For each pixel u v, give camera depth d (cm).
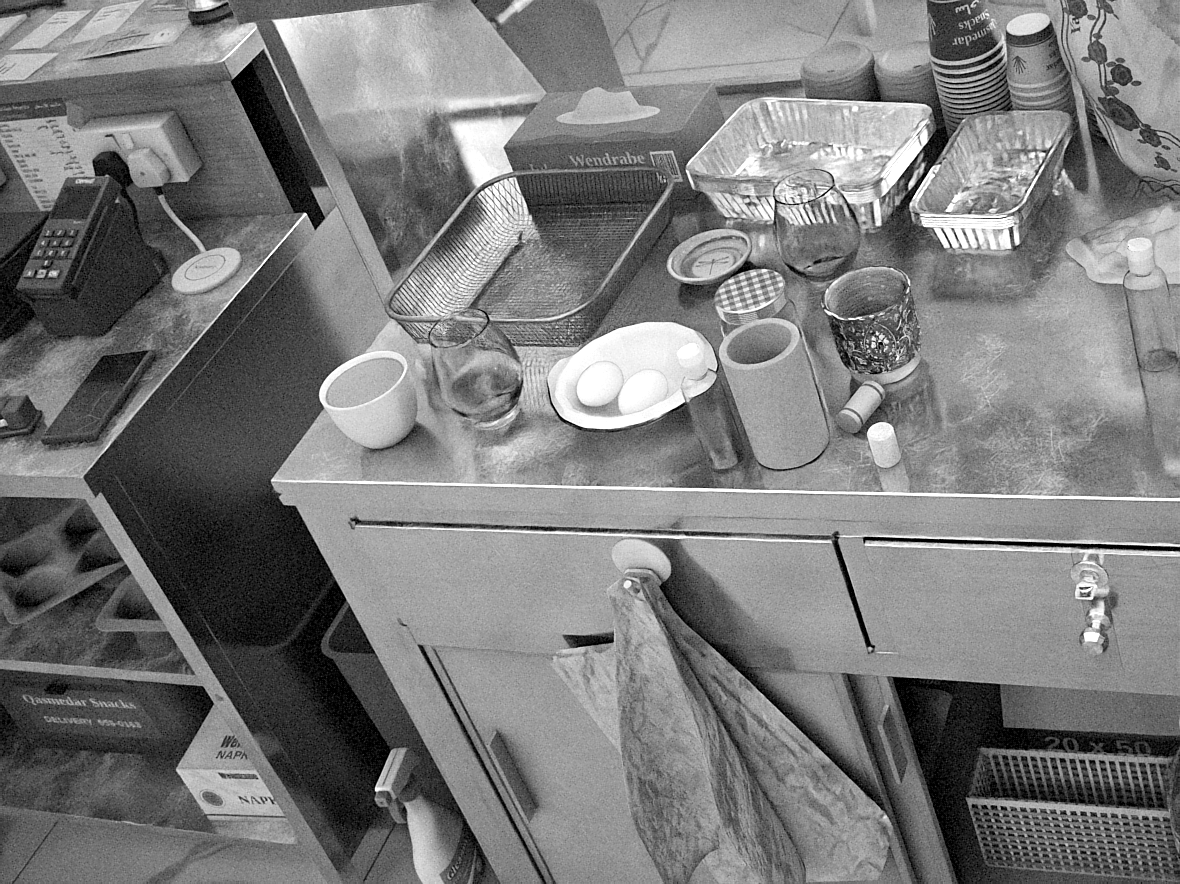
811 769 187.1
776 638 176.9
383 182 205.9
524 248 209.6
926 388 168.7
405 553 188.7
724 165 205.6
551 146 212.5
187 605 214.9
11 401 210.4
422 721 209.1
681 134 206.1
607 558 177.9
